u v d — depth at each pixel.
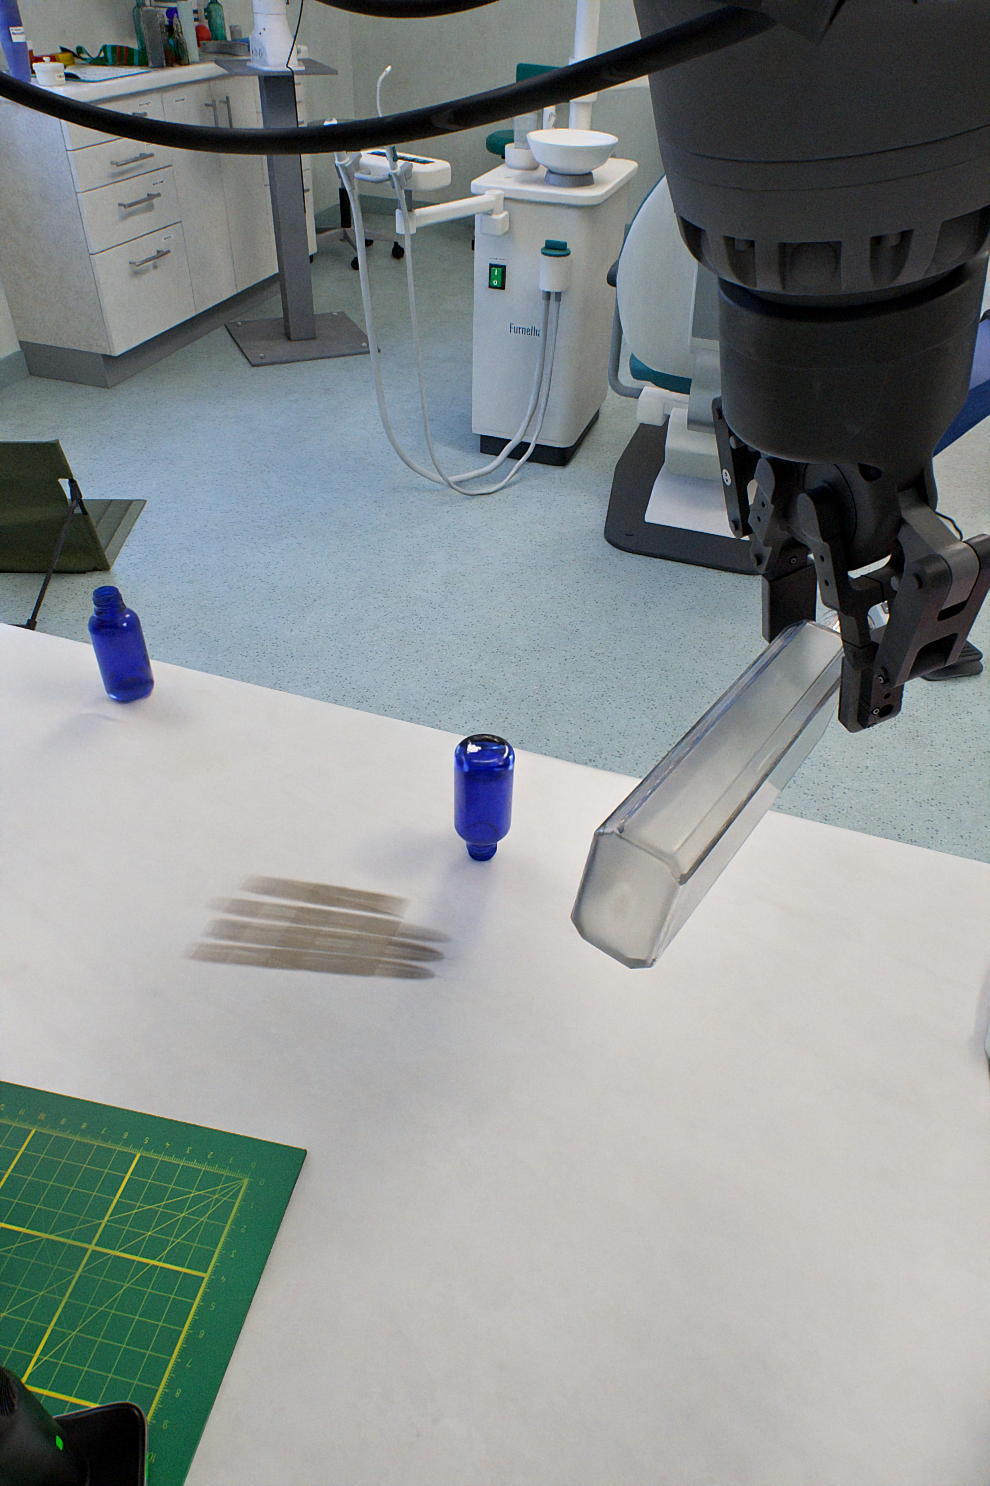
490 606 2.408
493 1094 0.455
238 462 2.990
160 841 0.572
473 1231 0.407
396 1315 0.382
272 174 3.464
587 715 2.089
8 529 2.333
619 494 2.854
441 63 4.946
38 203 3.065
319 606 2.385
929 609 0.298
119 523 2.665
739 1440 0.354
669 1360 0.373
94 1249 0.395
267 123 3.361
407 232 2.280
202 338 3.836
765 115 0.222
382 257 4.811
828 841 0.588
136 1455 0.336
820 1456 0.351
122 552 2.556
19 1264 0.390
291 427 3.203
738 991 0.503
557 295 2.641
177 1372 0.363
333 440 3.134
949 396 0.286
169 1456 0.343
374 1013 0.487
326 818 0.590
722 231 0.253
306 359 3.675
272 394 3.415
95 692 0.677
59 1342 0.369
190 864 0.559
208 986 0.496
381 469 2.982
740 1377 0.369
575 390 2.872
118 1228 0.401
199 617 2.333
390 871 0.559
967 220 0.240
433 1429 0.354
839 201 0.230
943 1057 0.477
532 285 2.707
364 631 2.308
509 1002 0.494
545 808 0.602
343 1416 0.356
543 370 2.842
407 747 0.642
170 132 0.287
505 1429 0.354
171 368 3.578
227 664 2.192
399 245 4.790
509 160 2.720
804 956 0.521
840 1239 0.409
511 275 2.709
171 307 3.532
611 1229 0.410
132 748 0.634
